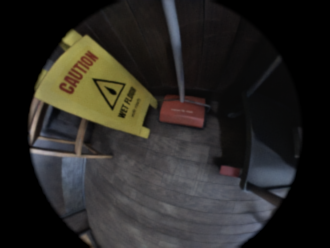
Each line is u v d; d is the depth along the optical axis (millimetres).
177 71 181
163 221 297
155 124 475
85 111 168
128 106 315
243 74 182
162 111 402
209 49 160
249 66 140
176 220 285
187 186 338
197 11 61
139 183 402
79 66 111
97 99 195
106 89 215
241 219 172
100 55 152
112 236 288
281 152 110
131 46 195
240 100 311
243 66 154
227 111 319
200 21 85
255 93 185
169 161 397
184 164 374
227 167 226
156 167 405
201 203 289
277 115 142
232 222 186
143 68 312
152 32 142
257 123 175
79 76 123
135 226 310
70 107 124
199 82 326
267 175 117
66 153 204
